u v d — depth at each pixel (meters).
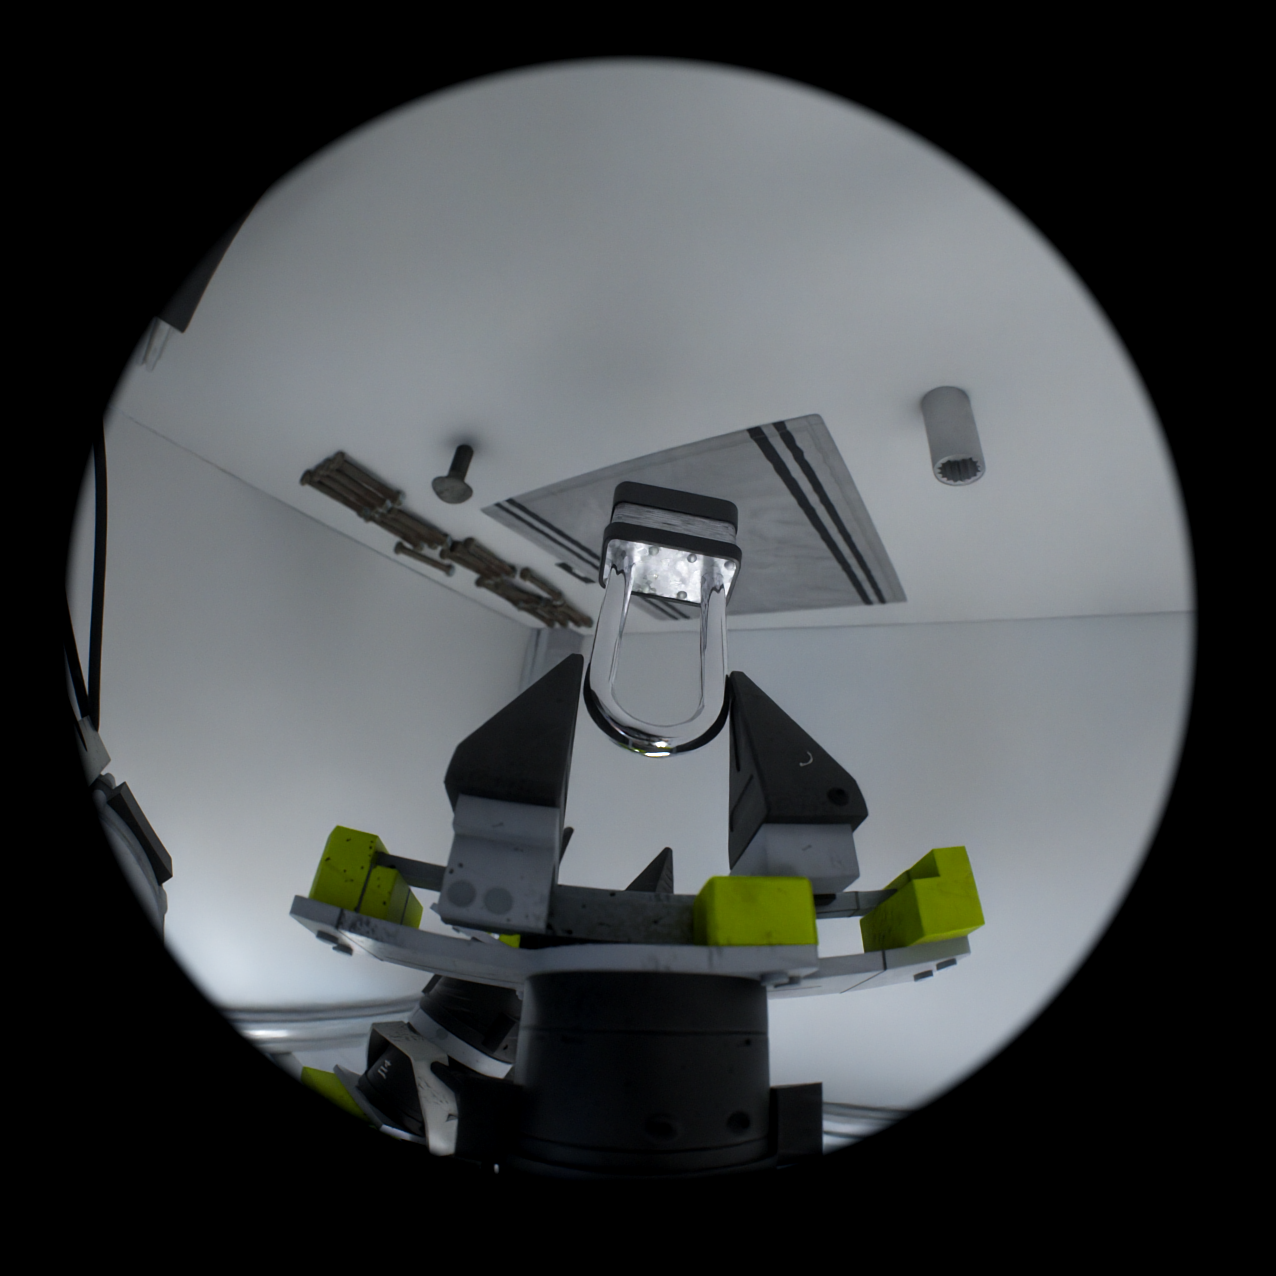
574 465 0.379
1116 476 0.240
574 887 0.114
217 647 0.427
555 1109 0.063
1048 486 0.279
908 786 0.511
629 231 0.186
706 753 0.657
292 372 0.287
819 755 0.129
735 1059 0.071
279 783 0.475
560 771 0.115
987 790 0.460
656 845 0.647
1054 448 0.244
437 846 0.654
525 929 0.094
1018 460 0.267
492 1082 0.070
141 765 0.338
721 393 0.282
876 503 0.357
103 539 0.128
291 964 0.437
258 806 0.449
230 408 0.324
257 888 0.427
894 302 0.192
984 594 0.457
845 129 0.117
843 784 0.120
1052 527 0.320
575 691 0.145
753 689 0.156
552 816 0.109
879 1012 0.426
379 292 0.224
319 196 0.156
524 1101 0.067
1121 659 0.407
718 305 0.221
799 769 0.124
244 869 0.419
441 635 0.690
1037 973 0.345
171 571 0.382
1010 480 0.288
